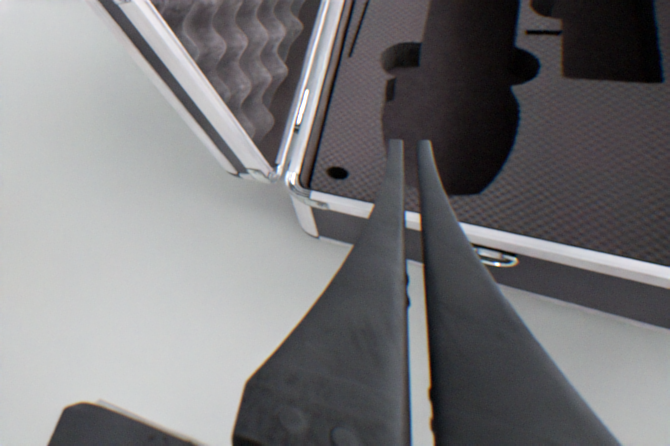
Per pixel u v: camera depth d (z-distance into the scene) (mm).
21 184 549
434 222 125
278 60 352
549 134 289
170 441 89
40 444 373
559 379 84
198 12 286
